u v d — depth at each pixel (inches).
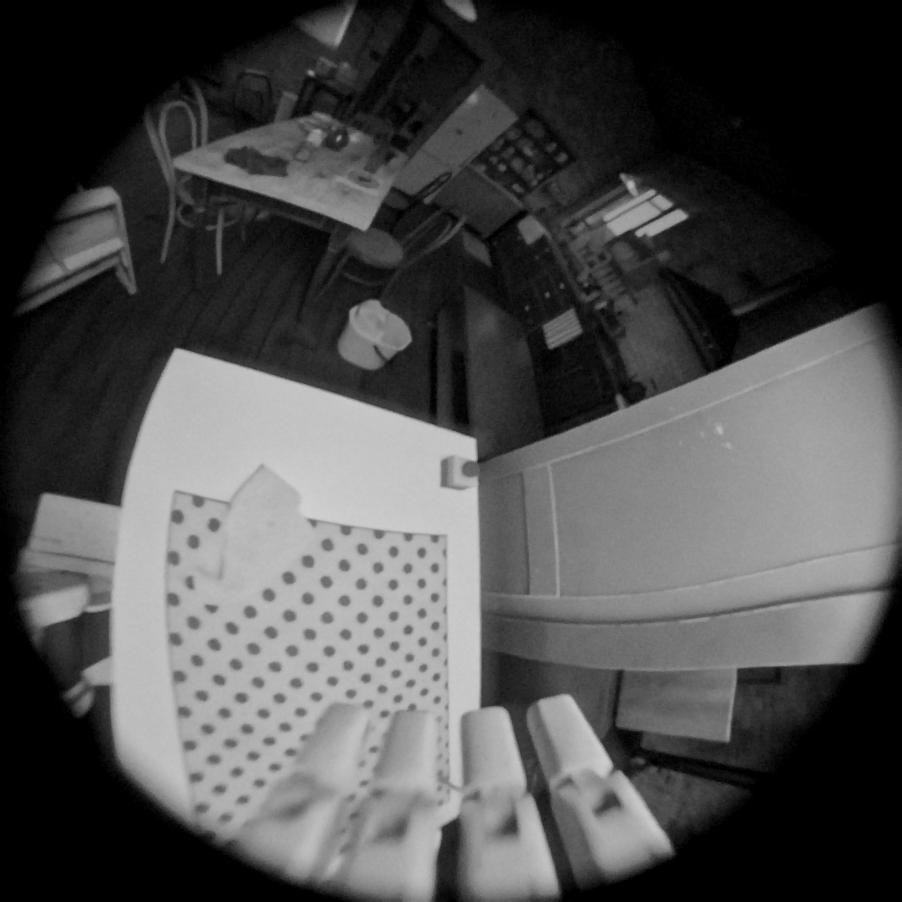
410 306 75.52
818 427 8.54
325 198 26.26
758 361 13.17
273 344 46.17
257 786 6.33
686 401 19.50
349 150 34.53
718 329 47.72
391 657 17.96
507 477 36.32
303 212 27.70
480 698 28.64
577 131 67.54
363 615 18.04
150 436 10.92
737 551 13.25
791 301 32.23
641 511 21.88
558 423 84.61
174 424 12.44
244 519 14.37
